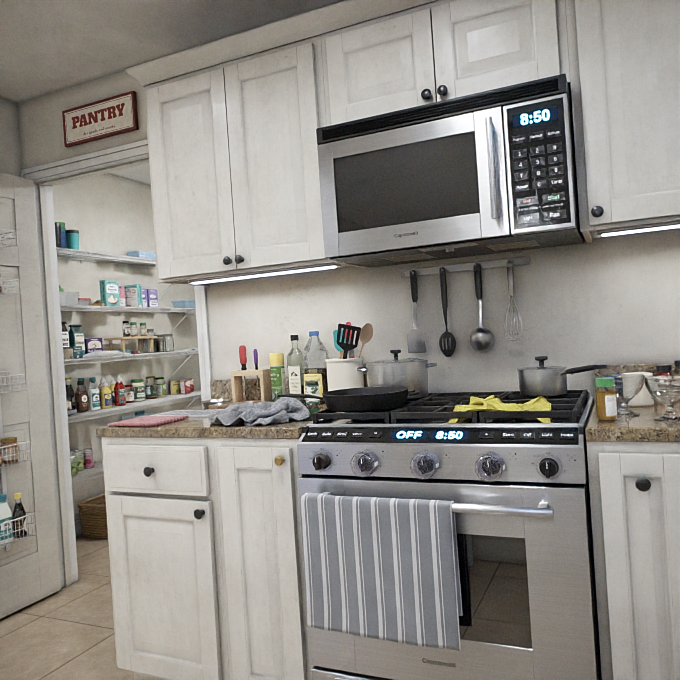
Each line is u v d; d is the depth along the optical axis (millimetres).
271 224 2167
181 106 2313
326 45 2059
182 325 5098
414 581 1544
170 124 2335
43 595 2981
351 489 1684
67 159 2980
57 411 3153
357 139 1940
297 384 2413
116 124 2846
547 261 2106
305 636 1802
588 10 1728
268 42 2156
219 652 1921
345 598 1630
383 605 1587
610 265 2026
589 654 1446
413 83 1949
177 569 1965
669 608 1397
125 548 2053
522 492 1498
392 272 2336
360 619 1610
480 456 1549
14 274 2947
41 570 2980
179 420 2156
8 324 2899
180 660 1976
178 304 4822
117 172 4445
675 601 1387
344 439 1718
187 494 1938
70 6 2287
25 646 2522
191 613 1951
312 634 1747
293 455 1801
